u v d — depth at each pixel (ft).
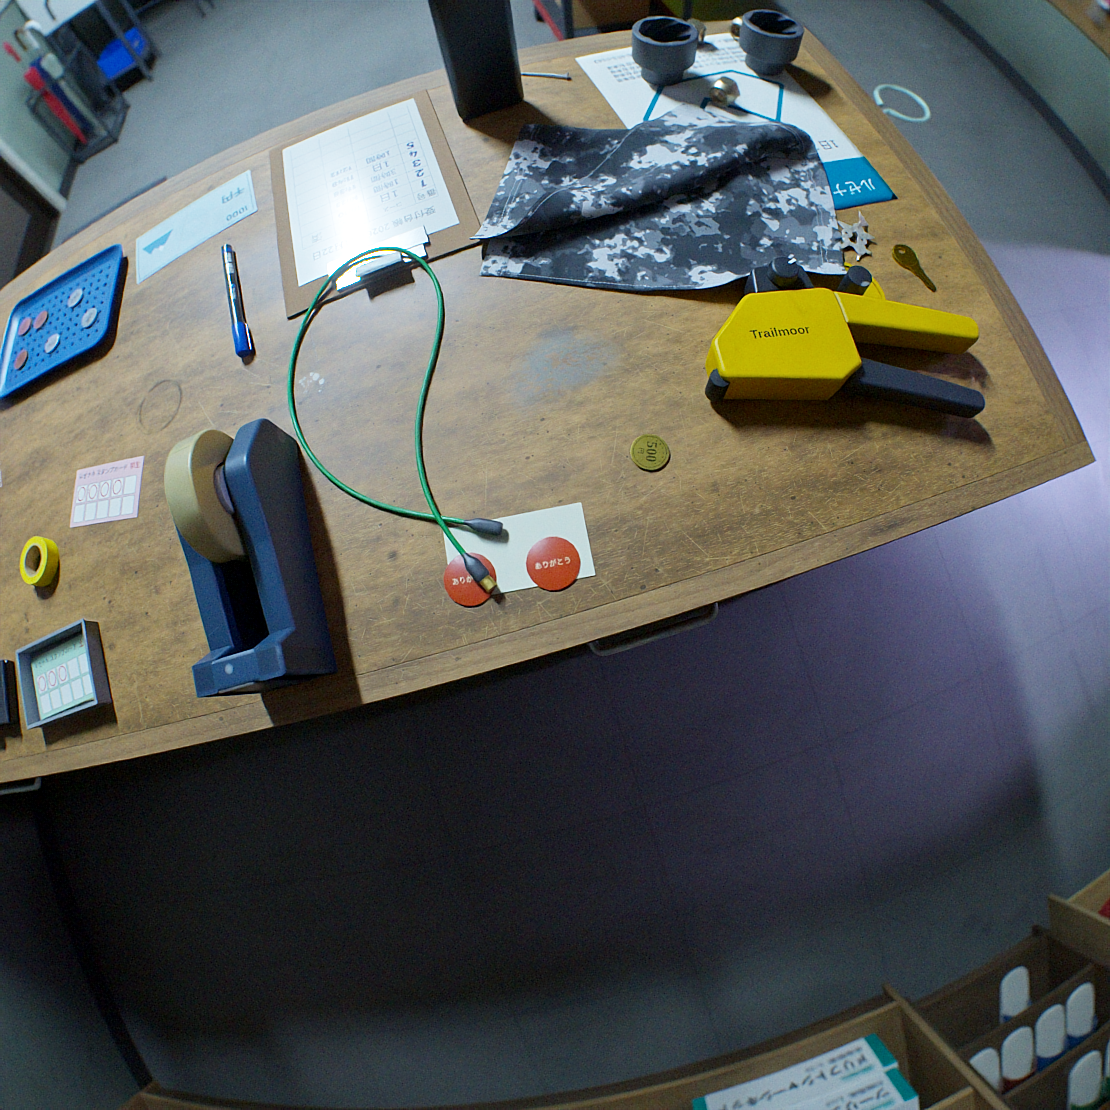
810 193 1.394
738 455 1.247
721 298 1.336
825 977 3.481
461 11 1.139
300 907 3.778
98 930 3.702
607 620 1.185
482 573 1.181
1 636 1.244
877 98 3.294
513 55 1.338
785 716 3.957
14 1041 2.149
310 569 1.197
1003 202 4.912
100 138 6.008
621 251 1.368
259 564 1.050
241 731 1.166
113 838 3.915
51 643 1.219
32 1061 2.180
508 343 1.333
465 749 4.018
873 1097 2.421
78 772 4.055
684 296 1.341
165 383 1.377
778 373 1.159
